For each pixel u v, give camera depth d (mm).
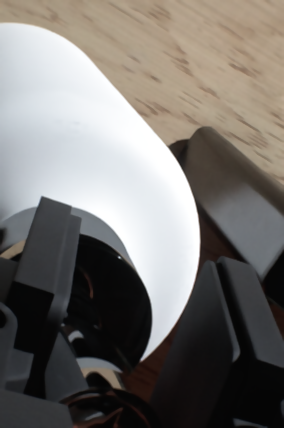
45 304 102
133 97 297
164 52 294
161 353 331
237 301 122
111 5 286
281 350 110
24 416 65
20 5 280
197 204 271
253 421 107
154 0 288
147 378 333
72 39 287
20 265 107
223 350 113
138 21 289
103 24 287
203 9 292
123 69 293
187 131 305
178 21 292
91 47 289
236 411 107
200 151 289
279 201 228
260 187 240
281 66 304
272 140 312
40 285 103
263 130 310
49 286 104
